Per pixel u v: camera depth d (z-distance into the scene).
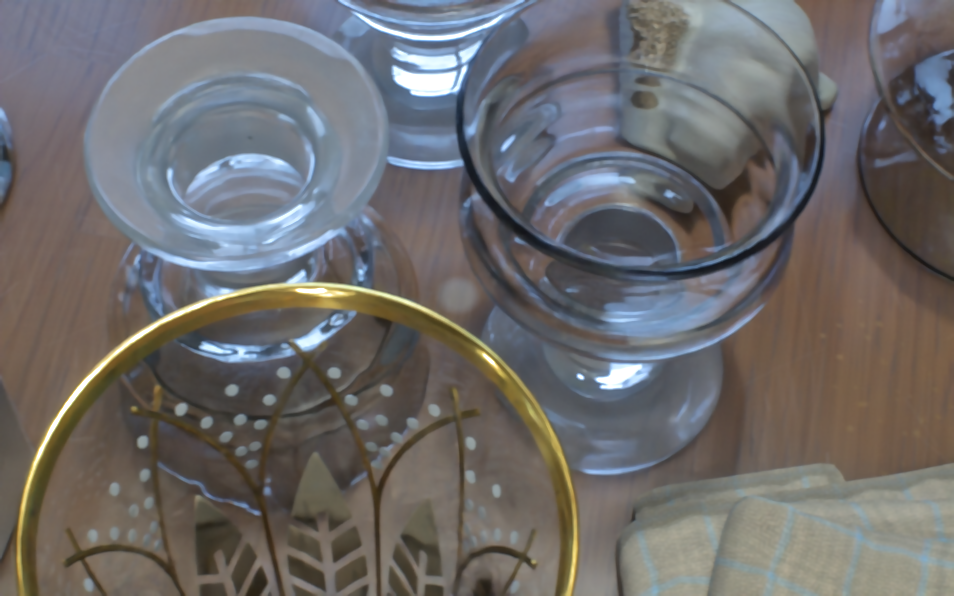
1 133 0.479
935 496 0.431
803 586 0.395
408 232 0.472
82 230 0.470
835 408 0.448
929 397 0.450
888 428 0.445
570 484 0.268
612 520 0.431
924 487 0.433
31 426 0.440
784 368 0.453
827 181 0.483
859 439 0.443
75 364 0.449
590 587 0.422
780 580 0.394
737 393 0.449
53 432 0.271
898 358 0.455
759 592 0.393
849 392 0.450
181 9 0.509
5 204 0.474
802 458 0.440
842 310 0.462
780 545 0.396
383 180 0.480
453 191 0.479
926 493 0.432
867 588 0.398
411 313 0.284
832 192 0.481
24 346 0.452
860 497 0.429
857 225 0.476
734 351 0.455
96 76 0.496
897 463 0.440
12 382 0.446
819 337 0.458
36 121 0.488
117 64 0.498
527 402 0.276
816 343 0.457
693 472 0.438
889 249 0.472
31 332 0.454
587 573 0.424
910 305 0.464
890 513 0.414
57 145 0.484
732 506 0.424
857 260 0.470
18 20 0.506
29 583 0.259
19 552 0.261
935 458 0.441
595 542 0.428
